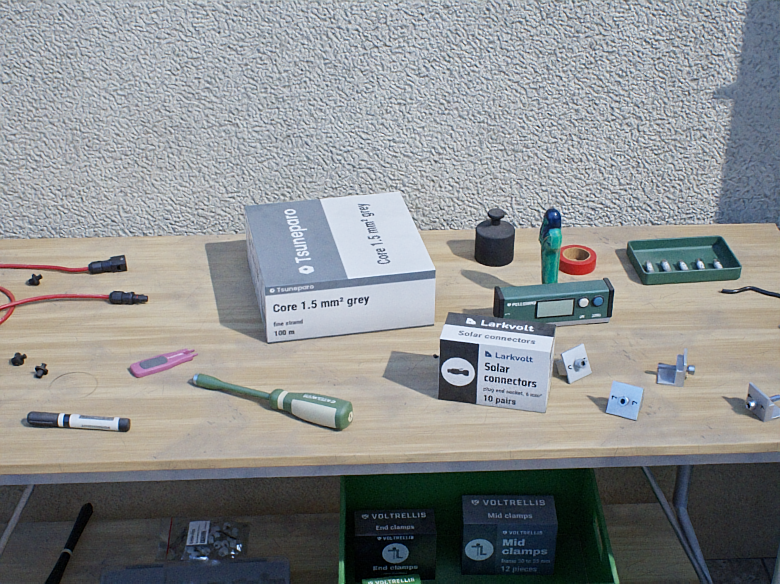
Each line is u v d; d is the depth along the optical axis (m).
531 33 2.068
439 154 2.165
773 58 2.110
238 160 2.152
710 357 1.889
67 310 1.981
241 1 2.018
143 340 1.916
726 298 2.019
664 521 2.389
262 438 1.731
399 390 1.820
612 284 2.050
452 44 2.071
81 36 2.033
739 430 1.751
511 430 1.748
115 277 2.059
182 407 1.785
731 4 2.061
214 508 2.513
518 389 1.767
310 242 1.964
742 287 2.033
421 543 2.212
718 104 2.146
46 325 1.947
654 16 2.065
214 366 1.864
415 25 2.052
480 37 2.067
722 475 2.537
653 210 2.238
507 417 1.771
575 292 1.925
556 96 2.124
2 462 1.688
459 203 2.212
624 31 2.074
